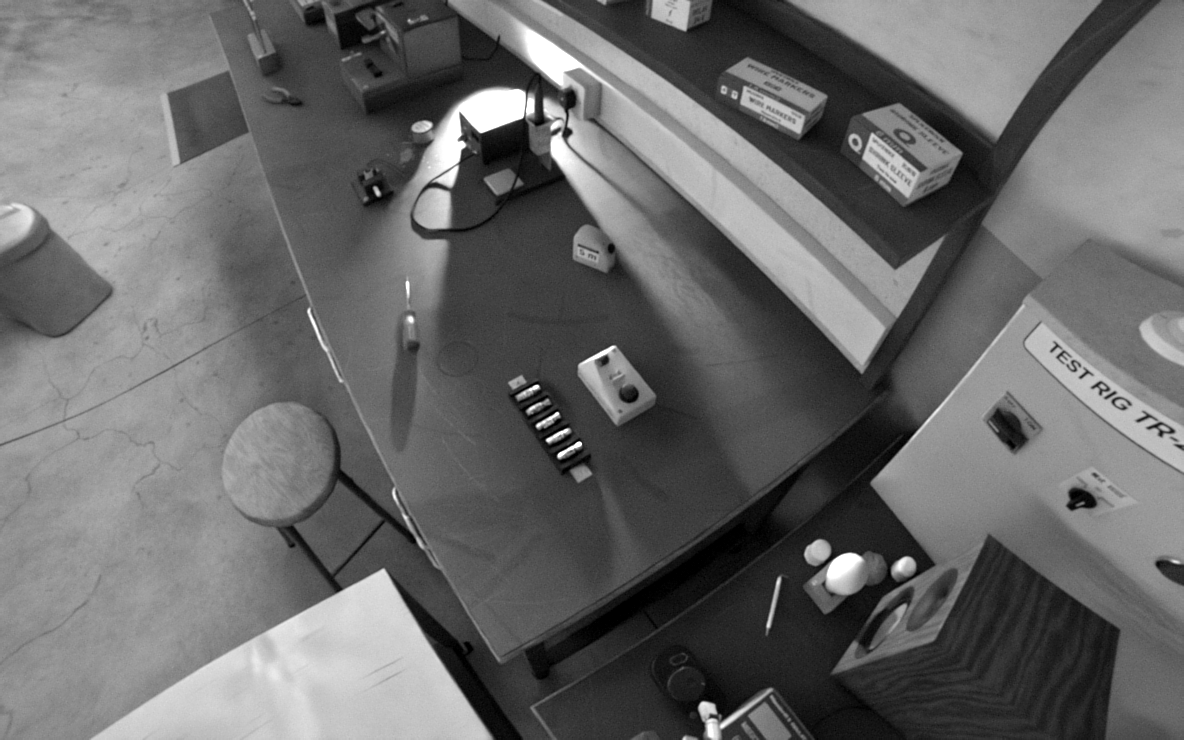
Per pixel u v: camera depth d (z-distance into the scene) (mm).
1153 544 542
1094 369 515
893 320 871
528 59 1435
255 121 1404
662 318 1058
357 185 1221
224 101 2979
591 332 1035
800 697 742
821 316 982
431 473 880
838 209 588
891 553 868
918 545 874
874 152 587
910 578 842
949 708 563
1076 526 599
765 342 1037
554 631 764
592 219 1190
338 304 1052
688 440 927
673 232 1178
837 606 821
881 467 958
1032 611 528
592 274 1108
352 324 1028
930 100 658
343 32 1576
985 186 625
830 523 901
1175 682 600
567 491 874
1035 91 526
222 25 1786
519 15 1400
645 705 741
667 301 1079
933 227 570
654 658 755
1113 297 509
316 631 771
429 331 1025
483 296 1072
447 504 854
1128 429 511
